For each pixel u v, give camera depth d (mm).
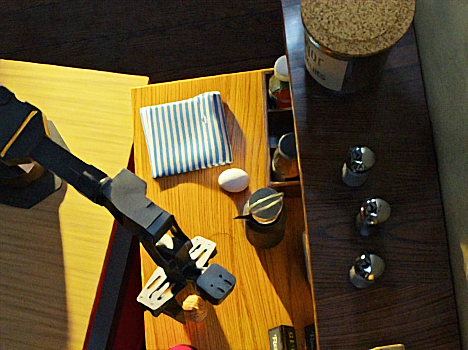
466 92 799
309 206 984
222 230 1381
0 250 1577
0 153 1161
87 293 1510
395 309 934
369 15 846
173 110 1437
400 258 943
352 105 991
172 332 1374
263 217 1169
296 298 1325
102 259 1514
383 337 932
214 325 1356
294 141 1191
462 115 823
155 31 2453
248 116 1404
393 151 967
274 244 1321
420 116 965
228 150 1393
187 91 1445
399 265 942
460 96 822
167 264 1063
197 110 1423
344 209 972
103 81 1580
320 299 961
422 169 953
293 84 1018
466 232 853
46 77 1617
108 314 2077
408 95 973
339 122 992
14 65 1643
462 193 854
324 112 1000
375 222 885
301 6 873
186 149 1419
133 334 2152
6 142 1158
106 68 2477
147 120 1451
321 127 998
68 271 1529
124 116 1553
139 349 2157
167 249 1070
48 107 1603
